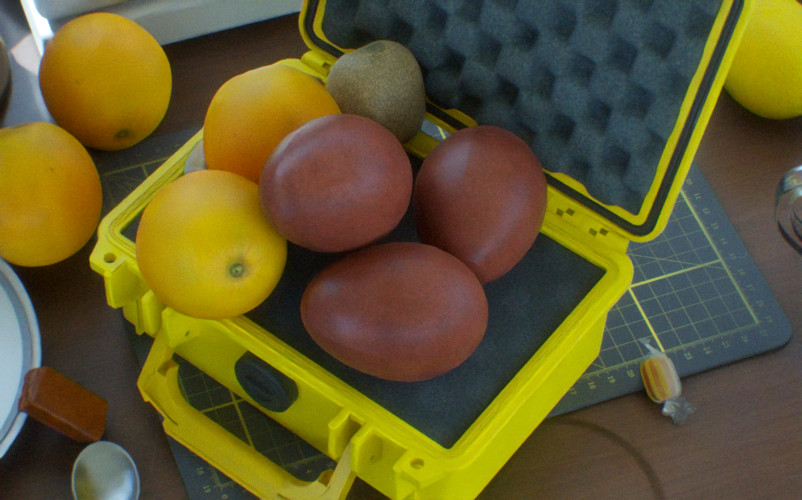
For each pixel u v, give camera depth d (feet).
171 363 3.146
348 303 2.855
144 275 2.949
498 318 3.054
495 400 2.961
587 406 3.233
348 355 2.883
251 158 3.007
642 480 3.157
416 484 2.892
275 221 2.853
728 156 3.546
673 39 2.981
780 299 3.370
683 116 2.999
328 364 2.995
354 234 2.876
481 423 2.935
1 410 3.128
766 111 3.511
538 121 3.135
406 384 2.979
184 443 3.124
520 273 3.105
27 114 3.546
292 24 3.693
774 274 3.400
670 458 3.182
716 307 3.344
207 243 2.867
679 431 3.212
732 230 3.439
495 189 2.969
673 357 3.282
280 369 2.996
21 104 3.559
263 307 3.050
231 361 3.137
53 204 3.209
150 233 2.913
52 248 3.245
